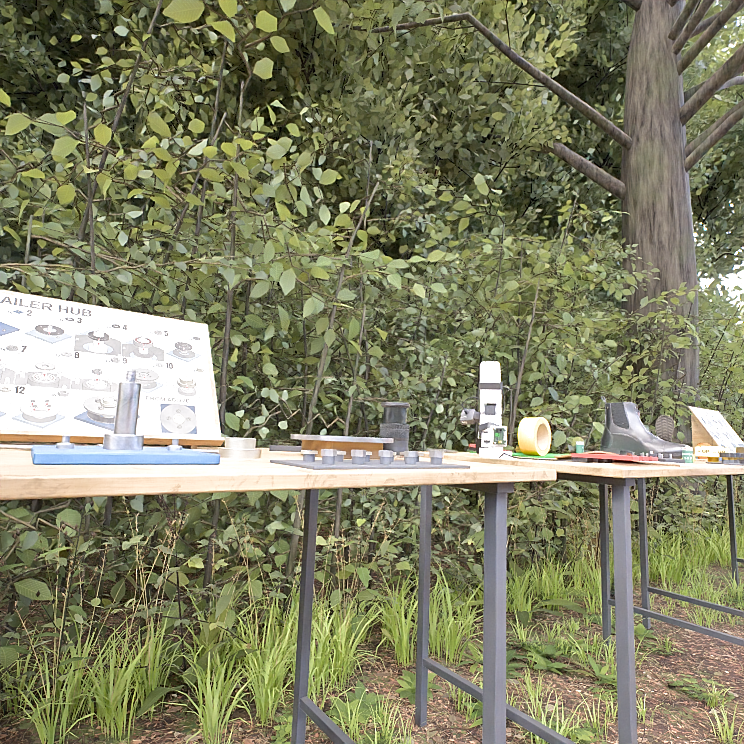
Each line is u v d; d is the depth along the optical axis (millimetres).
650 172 4351
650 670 1714
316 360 2210
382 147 4195
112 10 4262
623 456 1043
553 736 1018
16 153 3746
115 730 1200
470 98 4846
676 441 4046
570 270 2722
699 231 7943
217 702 1226
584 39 8076
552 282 2977
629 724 899
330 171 1656
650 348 3867
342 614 1769
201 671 1414
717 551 3312
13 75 4453
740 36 7674
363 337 2454
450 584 2157
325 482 511
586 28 7931
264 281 1825
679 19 4493
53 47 4855
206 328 1097
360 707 1397
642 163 4410
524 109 5472
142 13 4252
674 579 2837
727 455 1459
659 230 4270
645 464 1161
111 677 1276
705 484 4526
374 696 1453
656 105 4436
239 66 4630
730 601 2518
